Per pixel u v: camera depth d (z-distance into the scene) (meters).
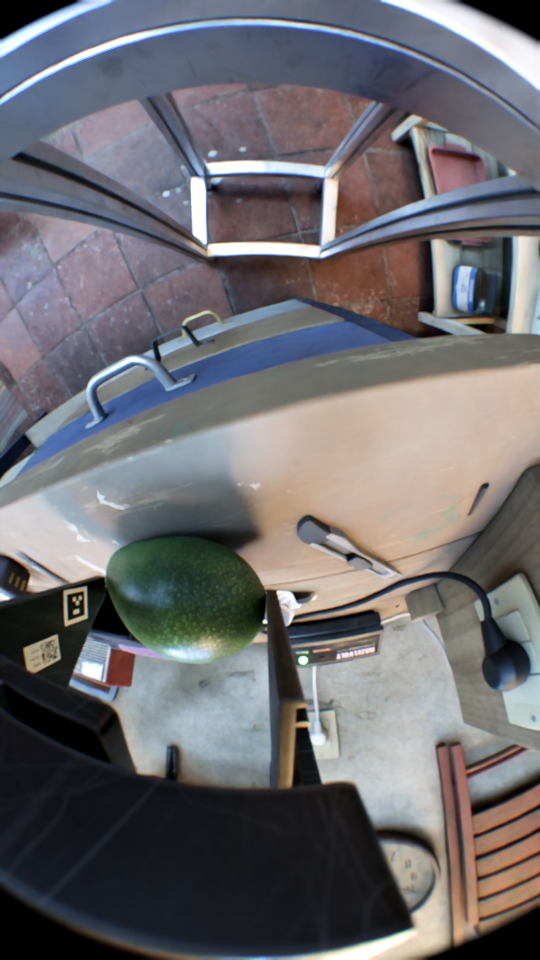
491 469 0.091
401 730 0.273
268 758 0.292
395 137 0.219
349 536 0.122
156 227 0.197
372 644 0.269
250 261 0.603
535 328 0.311
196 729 0.361
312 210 0.474
